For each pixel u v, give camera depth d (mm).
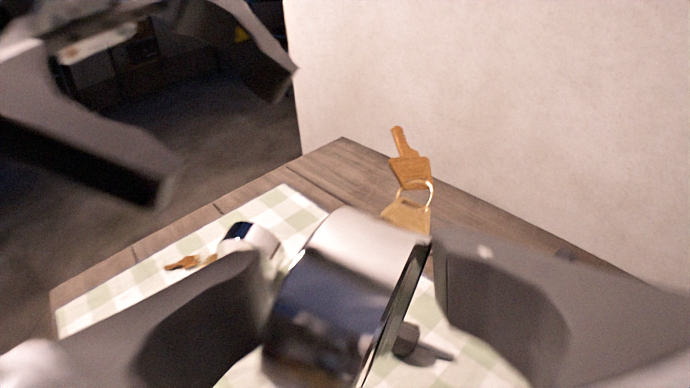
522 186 426
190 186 2133
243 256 103
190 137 2750
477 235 94
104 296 372
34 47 92
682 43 212
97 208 2002
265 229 364
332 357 82
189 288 81
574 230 388
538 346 59
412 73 484
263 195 531
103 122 96
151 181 113
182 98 3648
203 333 77
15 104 79
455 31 399
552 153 373
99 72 3567
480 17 365
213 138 2688
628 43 253
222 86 3838
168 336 66
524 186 423
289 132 2655
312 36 609
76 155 106
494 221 445
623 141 298
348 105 625
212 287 82
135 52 3522
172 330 67
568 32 296
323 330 84
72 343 54
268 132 2686
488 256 79
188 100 3561
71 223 1882
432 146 519
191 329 73
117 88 3811
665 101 247
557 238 405
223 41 180
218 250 367
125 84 3866
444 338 312
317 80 660
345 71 589
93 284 390
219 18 171
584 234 378
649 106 262
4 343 1131
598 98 302
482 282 79
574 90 320
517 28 338
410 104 514
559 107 342
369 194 516
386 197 507
